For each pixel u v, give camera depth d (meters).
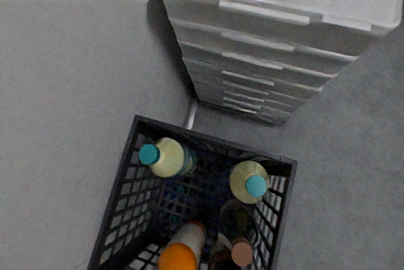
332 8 0.278
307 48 0.353
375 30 0.277
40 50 0.232
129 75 0.421
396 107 0.907
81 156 0.339
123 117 0.438
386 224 0.834
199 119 0.981
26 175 0.251
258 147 0.934
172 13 0.372
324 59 0.370
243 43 0.398
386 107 0.911
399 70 0.933
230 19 0.343
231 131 0.958
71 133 0.306
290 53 0.366
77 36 0.275
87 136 0.342
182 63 0.729
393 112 0.905
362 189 0.864
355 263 0.821
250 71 0.498
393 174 0.863
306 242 0.850
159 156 0.341
